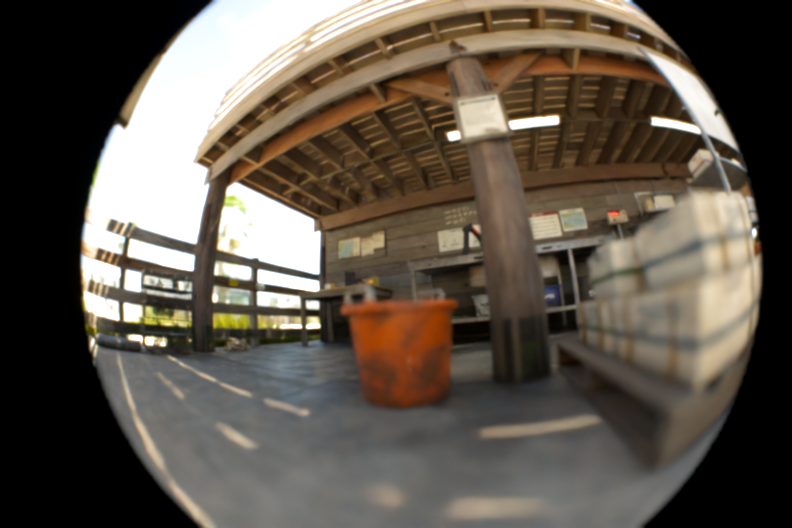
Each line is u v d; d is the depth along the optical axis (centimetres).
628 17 59.1
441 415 68.3
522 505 23.6
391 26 118.1
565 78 174.0
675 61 61.7
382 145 286.7
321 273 414.1
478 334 319.3
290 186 332.1
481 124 111.8
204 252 200.7
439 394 81.4
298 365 162.2
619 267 60.2
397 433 57.1
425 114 231.5
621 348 52.0
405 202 378.6
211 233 210.3
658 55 71.6
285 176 295.5
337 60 145.3
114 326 90.2
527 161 333.7
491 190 106.7
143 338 125.9
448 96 136.6
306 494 27.9
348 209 438.3
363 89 187.5
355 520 23.0
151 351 118.2
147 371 69.1
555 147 294.4
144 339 115.3
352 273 321.4
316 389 101.0
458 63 126.5
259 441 44.4
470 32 137.6
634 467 20.7
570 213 300.0
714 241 23.7
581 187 298.9
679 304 26.9
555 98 204.8
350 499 28.5
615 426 37.0
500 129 108.1
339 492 30.2
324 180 318.8
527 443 43.3
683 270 33.6
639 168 265.1
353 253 396.7
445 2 108.4
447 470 38.0
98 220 67.5
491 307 105.7
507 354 95.1
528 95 206.6
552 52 145.4
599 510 15.4
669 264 39.1
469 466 38.5
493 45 118.4
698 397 16.0
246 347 229.3
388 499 29.3
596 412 47.8
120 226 106.7
